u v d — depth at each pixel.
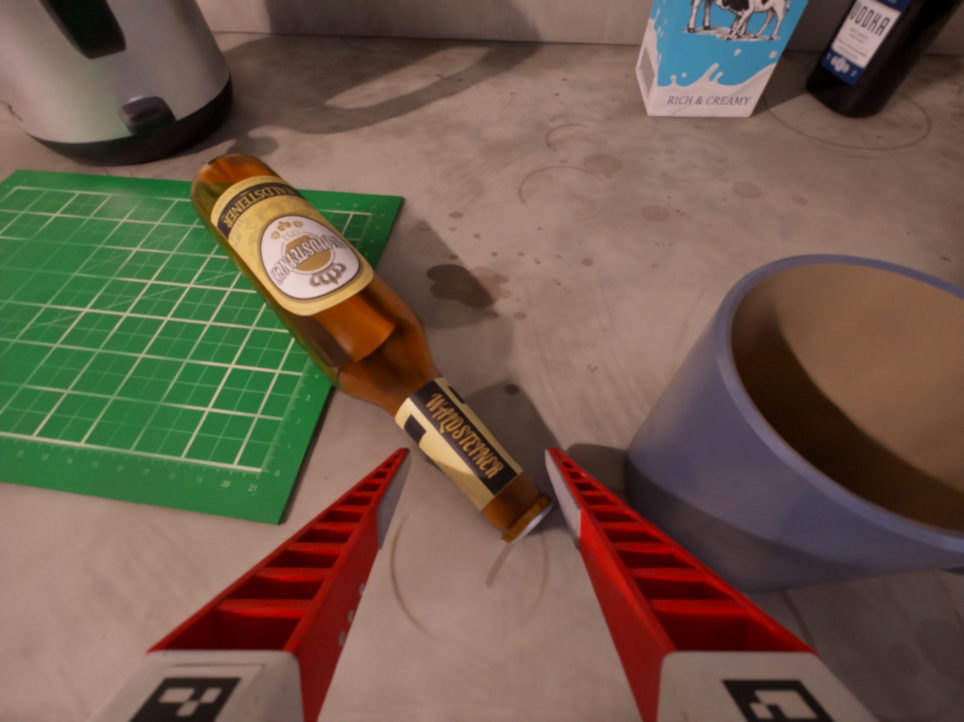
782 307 0.136
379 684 0.147
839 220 0.270
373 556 0.119
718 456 0.109
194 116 0.319
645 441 0.155
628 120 0.341
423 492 0.183
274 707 0.061
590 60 0.400
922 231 0.263
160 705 0.059
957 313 0.115
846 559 0.099
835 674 0.146
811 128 0.328
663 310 0.234
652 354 0.219
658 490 0.146
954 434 0.121
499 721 0.141
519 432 0.197
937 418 0.125
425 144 0.330
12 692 0.149
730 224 0.271
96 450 0.194
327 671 0.082
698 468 0.119
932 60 0.383
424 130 0.341
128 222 0.283
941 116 0.333
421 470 0.188
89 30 0.226
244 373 0.215
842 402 0.152
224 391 0.210
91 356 0.223
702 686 0.062
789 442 0.179
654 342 0.223
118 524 0.179
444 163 0.315
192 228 0.278
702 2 0.280
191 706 0.059
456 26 0.422
